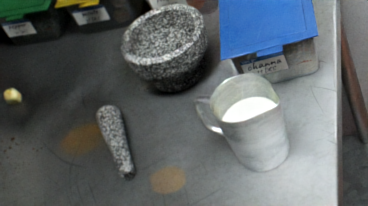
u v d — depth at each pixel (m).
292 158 1.155
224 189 1.132
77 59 1.464
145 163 1.206
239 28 1.268
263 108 1.138
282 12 1.277
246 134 1.077
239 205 1.102
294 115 1.226
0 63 1.512
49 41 1.534
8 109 1.386
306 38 1.217
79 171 1.219
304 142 1.176
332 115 1.209
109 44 1.480
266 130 1.087
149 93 1.340
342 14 1.802
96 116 1.266
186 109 1.288
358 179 1.882
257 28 1.258
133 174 1.174
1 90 1.438
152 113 1.297
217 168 1.168
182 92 1.324
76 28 1.549
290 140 1.185
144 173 1.189
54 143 1.285
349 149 1.966
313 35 1.217
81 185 1.192
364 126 1.930
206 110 1.276
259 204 1.096
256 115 1.059
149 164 1.202
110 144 1.212
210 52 1.394
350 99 1.866
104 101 1.347
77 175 1.212
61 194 1.184
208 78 1.339
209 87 1.320
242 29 1.264
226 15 1.306
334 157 1.139
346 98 1.989
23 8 1.473
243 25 1.272
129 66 1.412
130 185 1.173
